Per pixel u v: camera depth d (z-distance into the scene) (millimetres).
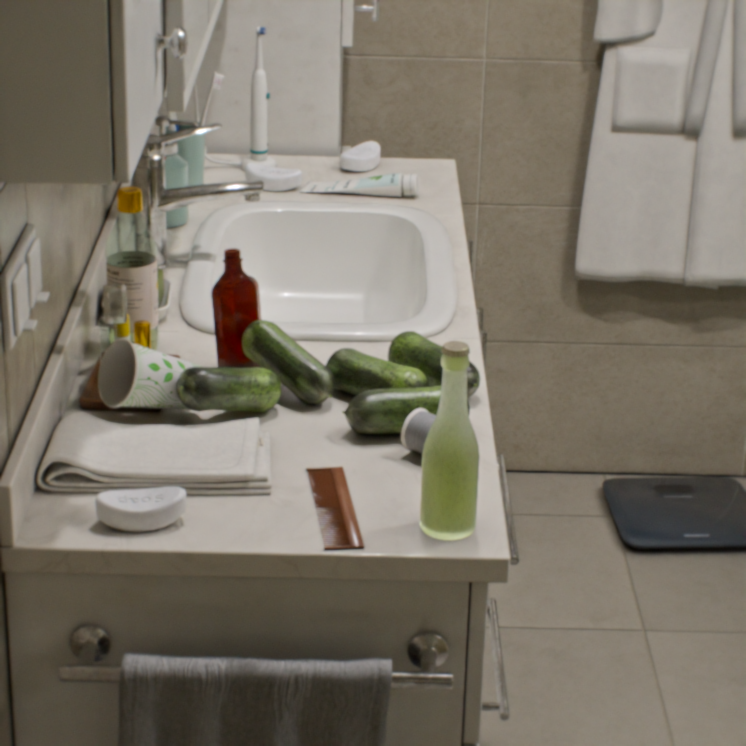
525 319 3899
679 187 3720
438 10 3644
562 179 3779
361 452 2124
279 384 2201
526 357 3933
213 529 1946
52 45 1716
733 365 3941
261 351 2252
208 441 2093
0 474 1908
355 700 1891
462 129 3738
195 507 1990
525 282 3866
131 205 2291
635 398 3971
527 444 4013
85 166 1762
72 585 1929
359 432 2151
